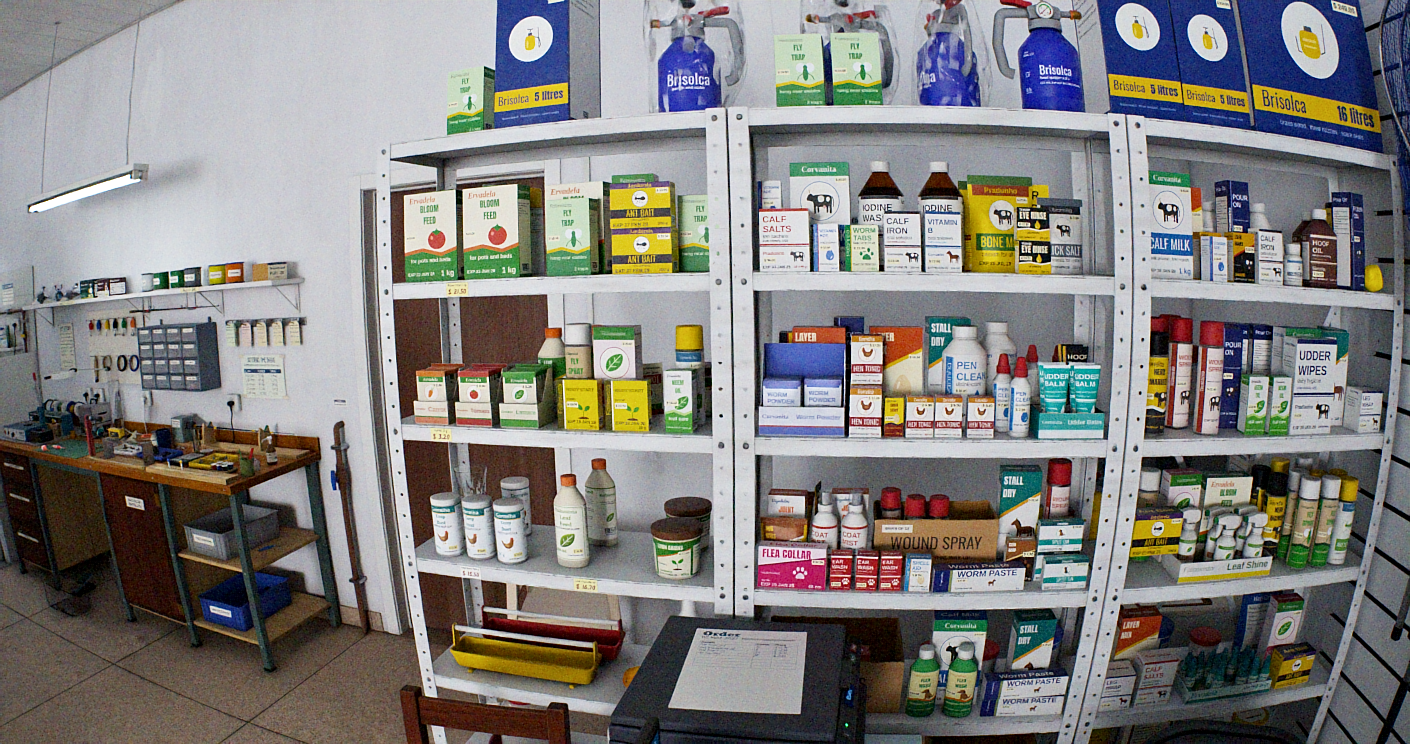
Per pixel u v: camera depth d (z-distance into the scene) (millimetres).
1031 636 1482
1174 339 1355
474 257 1591
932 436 1424
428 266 1612
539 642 1850
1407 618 998
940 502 1530
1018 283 1327
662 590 1571
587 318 3076
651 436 1529
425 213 1598
